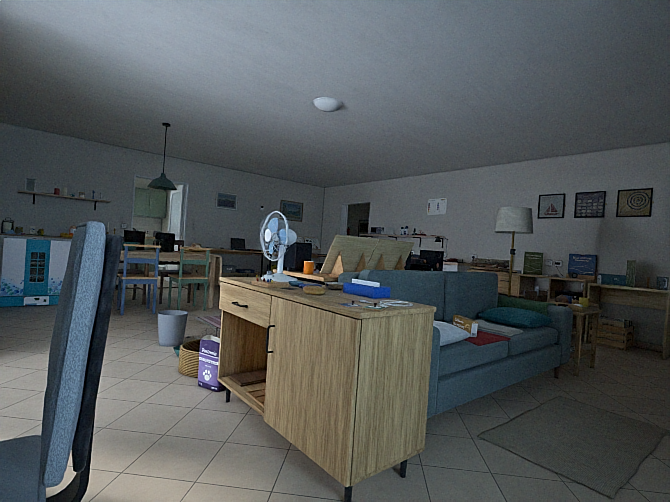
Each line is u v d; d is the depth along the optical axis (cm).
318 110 420.4
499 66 297.6
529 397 263.1
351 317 134.1
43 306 456.9
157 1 244.9
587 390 286.2
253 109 431.3
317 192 939.6
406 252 324.8
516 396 263.3
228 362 225.8
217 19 260.3
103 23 275.0
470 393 212.4
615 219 479.8
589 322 463.8
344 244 276.3
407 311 145.7
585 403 259.0
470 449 186.2
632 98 337.5
